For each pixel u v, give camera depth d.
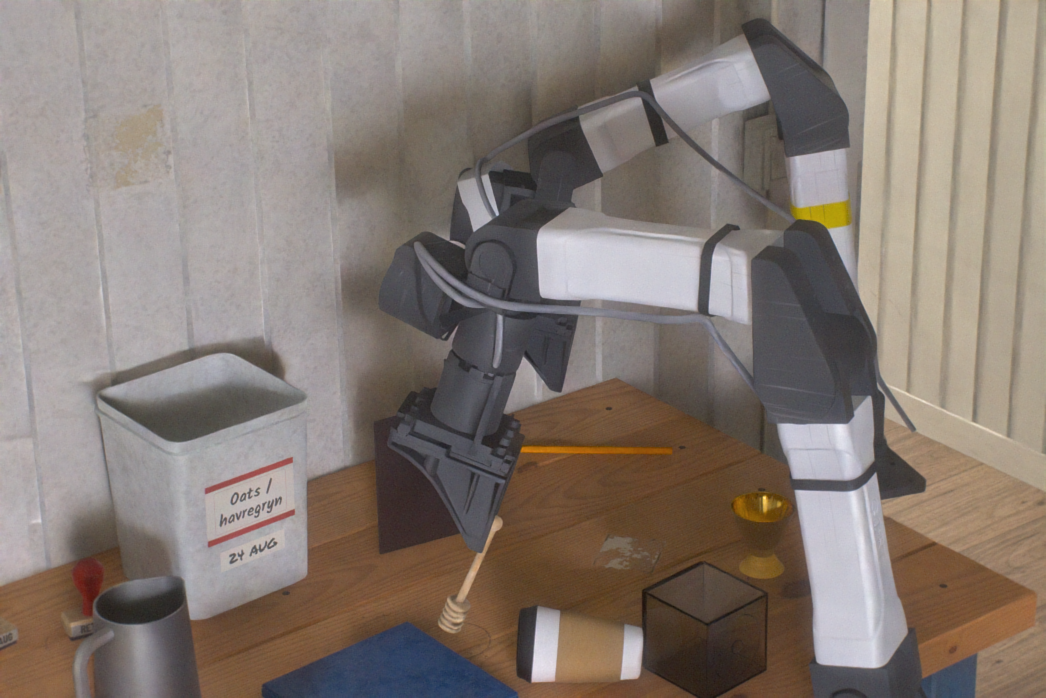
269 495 2.055
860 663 1.678
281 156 2.181
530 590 2.098
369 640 1.996
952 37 4.066
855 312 1.654
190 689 1.893
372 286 2.296
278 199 2.194
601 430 2.412
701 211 2.551
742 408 2.692
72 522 2.161
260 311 2.229
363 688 1.922
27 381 2.091
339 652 1.978
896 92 4.213
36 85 2.002
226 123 2.132
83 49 2.020
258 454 2.032
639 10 2.405
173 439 2.145
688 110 2.171
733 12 2.489
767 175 2.550
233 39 2.118
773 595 2.082
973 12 4.011
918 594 2.081
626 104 2.170
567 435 2.402
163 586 1.921
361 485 2.302
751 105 2.167
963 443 4.288
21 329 2.071
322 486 2.302
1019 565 3.895
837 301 1.639
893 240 4.316
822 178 2.198
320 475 2.329
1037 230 4.014
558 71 2.362
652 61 2.447
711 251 1.621
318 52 2.180
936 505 4.102
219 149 2.136
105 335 2.129
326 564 2.150
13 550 2.131
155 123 2.085
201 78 2.101
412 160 2.280
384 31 2.220
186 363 2.133
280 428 2.039
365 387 2.330
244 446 2.018
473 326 1.744
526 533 2.200
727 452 2.358
